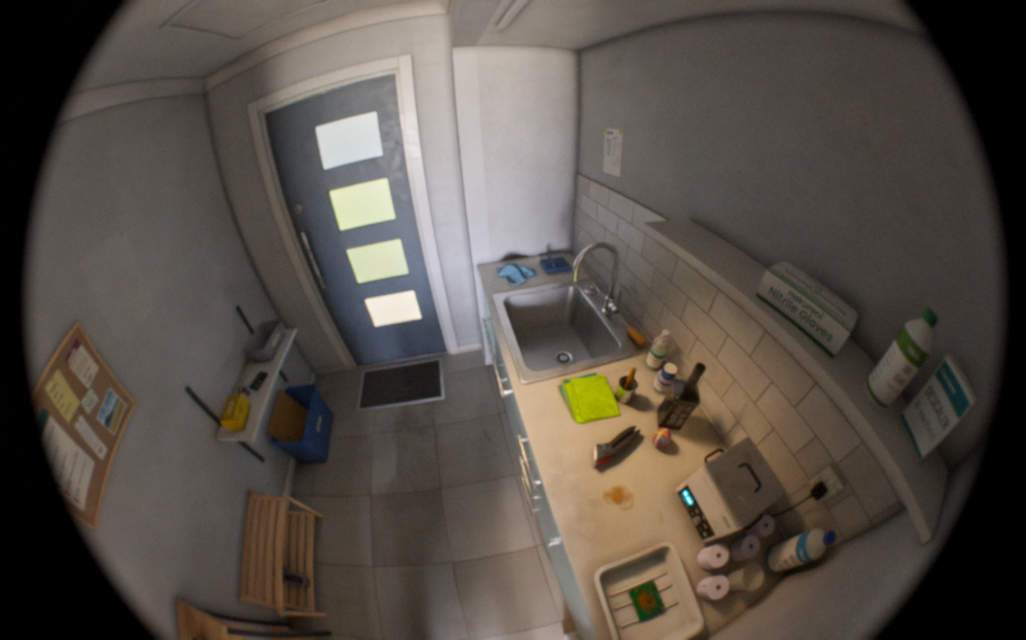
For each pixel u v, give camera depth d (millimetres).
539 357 1415
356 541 1094
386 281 1840
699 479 520
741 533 462
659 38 619
